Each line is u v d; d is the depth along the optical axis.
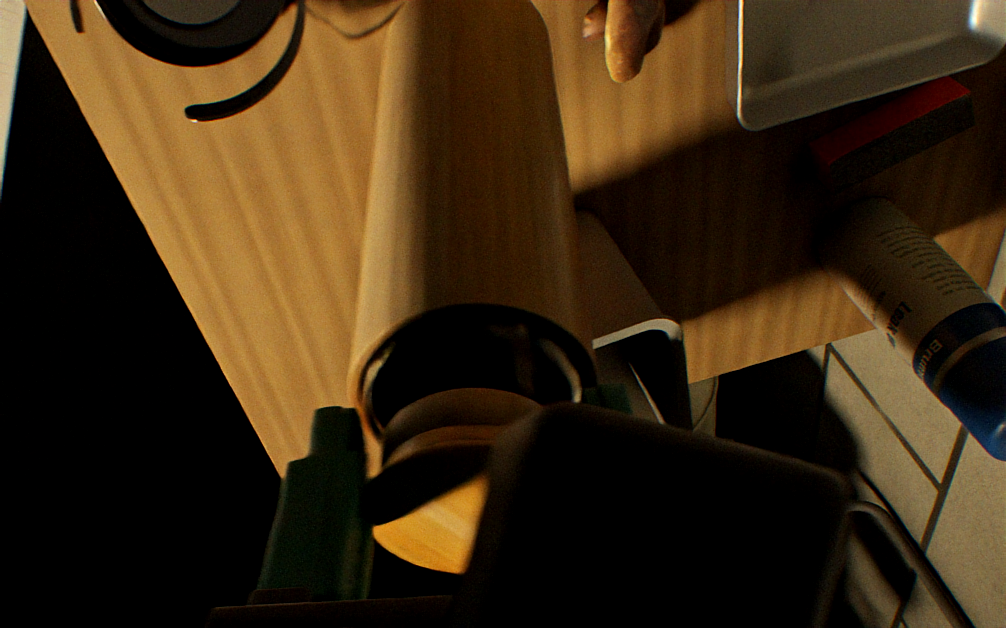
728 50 0.467
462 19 0.313
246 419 1.804
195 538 2.058
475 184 0.251
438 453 0.204
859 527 1.000
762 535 0.059
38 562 2.042
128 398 1.718
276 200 0.508
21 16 0.570
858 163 0.512
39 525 1.949
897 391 0.823
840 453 0.994
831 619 1.174
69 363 1.635
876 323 0.537
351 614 0.154
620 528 0.059
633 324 0.448
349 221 0.525
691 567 0.059
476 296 0.222
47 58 1.229
